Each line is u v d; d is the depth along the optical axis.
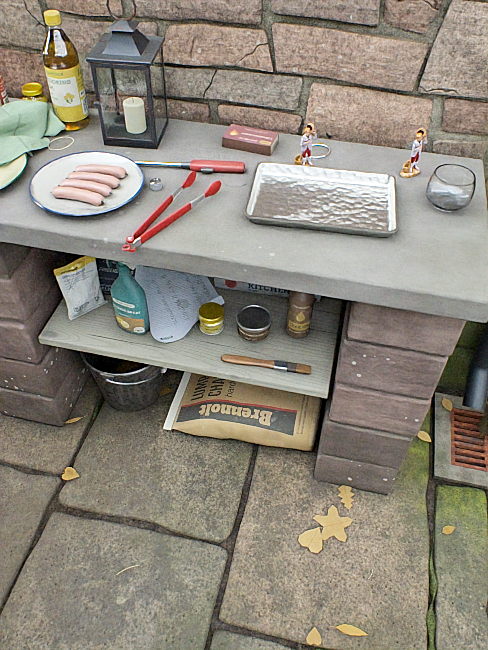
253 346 1.555
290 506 1.703
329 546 1.623
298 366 1.494
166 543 1.622
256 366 1.509
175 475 1.764
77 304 1.588
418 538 1.645
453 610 1.516
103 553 1.600
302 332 1.557
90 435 1.853
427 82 1.313
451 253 1.154
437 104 1.356
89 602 1.513
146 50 1.281
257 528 1.656
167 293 1.684
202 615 1.497
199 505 1.700
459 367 1.938
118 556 1.595
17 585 1.540
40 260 1.521
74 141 1.414
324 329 1.602
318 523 1.668
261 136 1.396
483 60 1.252
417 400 1.387
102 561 1.585
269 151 1.376
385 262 1.132
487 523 1.685
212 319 1.537
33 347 1.579
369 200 1.269
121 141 1.391
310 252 1.148
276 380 1.479
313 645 1.462
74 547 1.609
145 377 1.781
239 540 1.633
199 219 1.213
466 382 1.838
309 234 1.186
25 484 1.735
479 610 1.518
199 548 1.615
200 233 1.182
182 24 1.352
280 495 1.726
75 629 1.468
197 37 1.356
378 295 1.112
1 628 1.468
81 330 1.582
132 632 1.467
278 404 1.775
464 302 1.078
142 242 1.153
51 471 1.770
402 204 1.263
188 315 1.626
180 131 1.455
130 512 1.683
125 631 1.468
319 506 1.704
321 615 1.501
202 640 1.459
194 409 1.833
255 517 1.678
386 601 1.527
